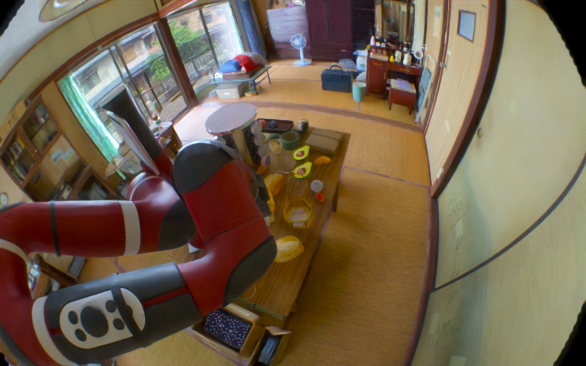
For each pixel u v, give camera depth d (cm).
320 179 85.3
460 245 84.6
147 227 31.4
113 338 10.5
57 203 17.4
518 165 40.4
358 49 310.9
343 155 91.7
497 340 24.3
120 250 26.8
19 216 9.6
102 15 97.6
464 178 95.0
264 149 81.8
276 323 112.1
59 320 7.5
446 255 99.3
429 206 140.4
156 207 35.0
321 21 289.5
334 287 120.9
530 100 25.9
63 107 111.6
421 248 122.6
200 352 102.1
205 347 104.5
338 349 95.3
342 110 235.7
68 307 9.0
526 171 34.8
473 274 59.0
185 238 40.4
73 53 92.8
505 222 46.8
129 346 11.7
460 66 85.1
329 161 89.2
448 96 116.6
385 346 89.2
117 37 136.3
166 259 150.0
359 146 193.0
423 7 136.2
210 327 98.1
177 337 109.0
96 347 9.1
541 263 18.3
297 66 358.1
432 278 107.2
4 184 51.0
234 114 73.5
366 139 197.9
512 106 40.1
